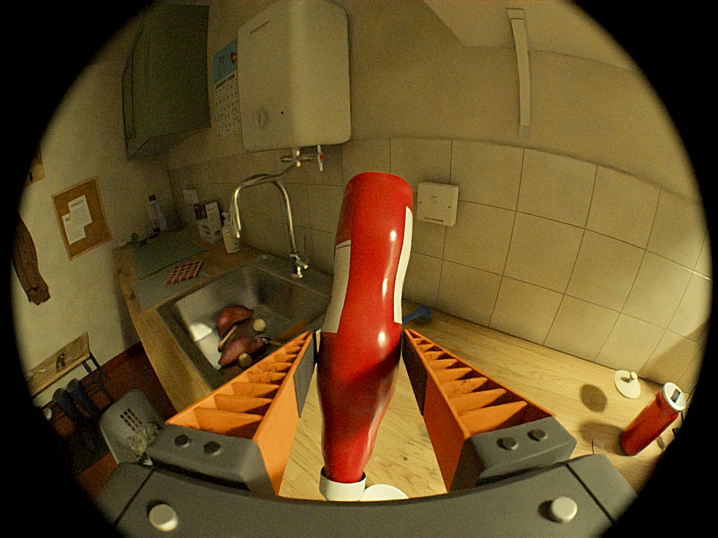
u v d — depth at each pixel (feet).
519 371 1.567
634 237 1.035
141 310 2.305
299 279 2.806
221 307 2.953
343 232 0.487
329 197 2.431
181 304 2.504
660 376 1.065
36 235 2.571
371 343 0.417
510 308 1.814
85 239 3.750
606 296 1.291
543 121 1.163
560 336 1.620
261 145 1.809
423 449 1.178
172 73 2.326
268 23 1.208
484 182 1.560
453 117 1.497
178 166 4.615
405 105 1.643
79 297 3.856
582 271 1.361
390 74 1.575
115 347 4.877
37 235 2.596
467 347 1.829
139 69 2.139
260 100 1.588
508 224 1.581
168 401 4.352
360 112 1.871
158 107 2.418
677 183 0.697
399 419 1.356
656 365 1.086
